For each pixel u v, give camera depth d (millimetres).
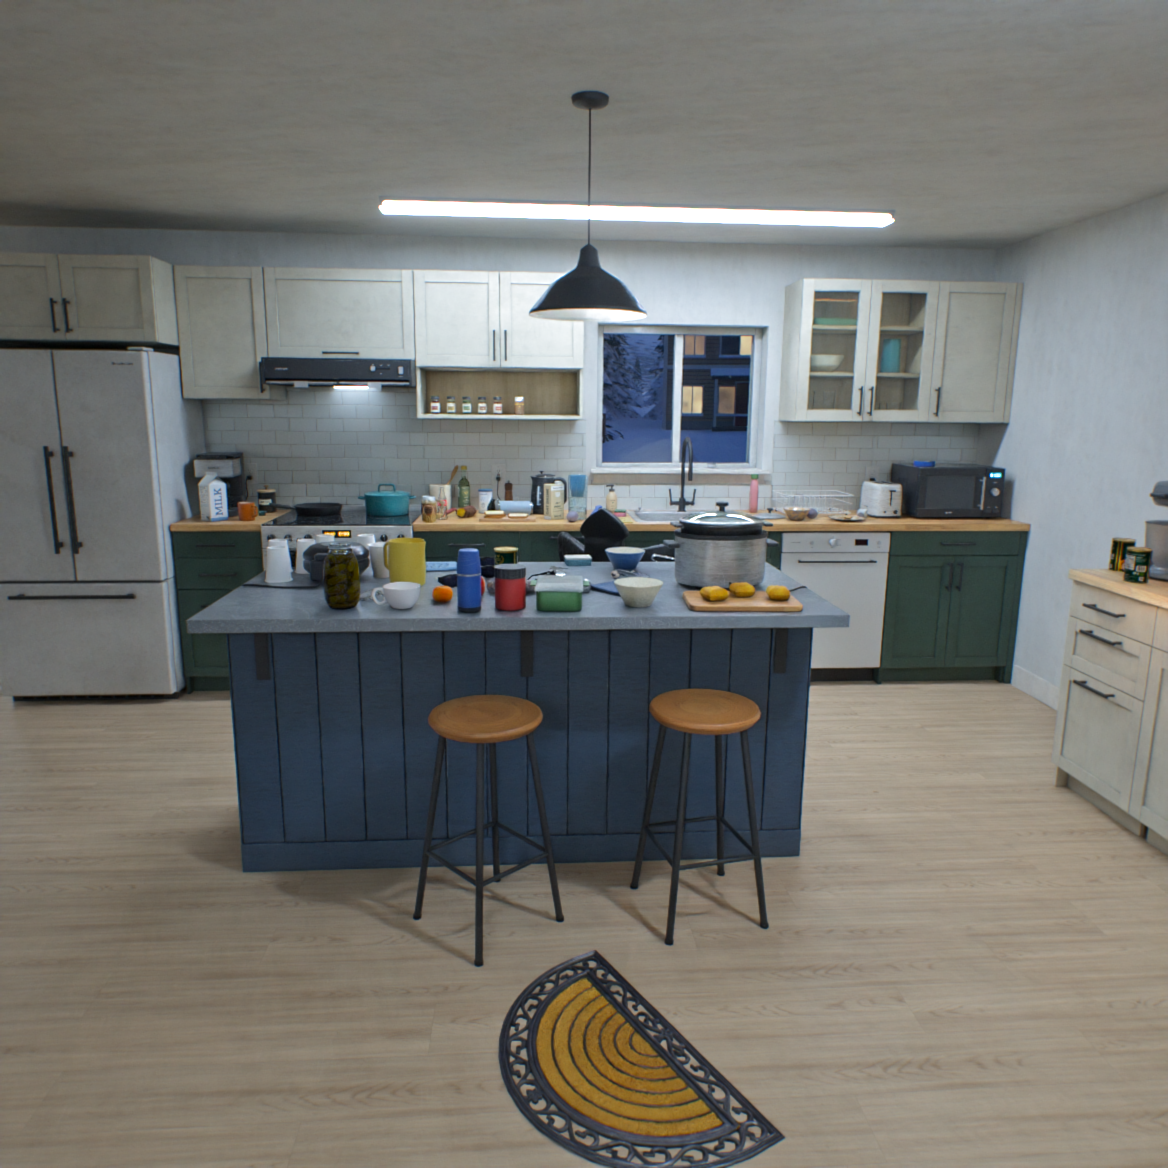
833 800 3400
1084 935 2538
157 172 3527
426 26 2148
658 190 3740
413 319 4544
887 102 2646
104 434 4140
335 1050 2057
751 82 2495
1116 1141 1821
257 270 4442
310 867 2848
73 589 4272
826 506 5234
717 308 4967
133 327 4208
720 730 2387
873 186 3639
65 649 4327
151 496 4212
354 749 2785
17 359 4047
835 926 2570
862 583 4703
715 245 4898
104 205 4124
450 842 2604
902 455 5206
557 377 4960
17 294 4142
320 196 3906
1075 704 3392
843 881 2816
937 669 4910
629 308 2615
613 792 2879
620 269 4886
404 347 4569
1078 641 3372
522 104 2694
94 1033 2105
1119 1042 2108
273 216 4329
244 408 4878
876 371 4778
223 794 3401
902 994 2273
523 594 2555
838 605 4718
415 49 2287
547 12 2065
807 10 2042
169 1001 2220
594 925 2564
